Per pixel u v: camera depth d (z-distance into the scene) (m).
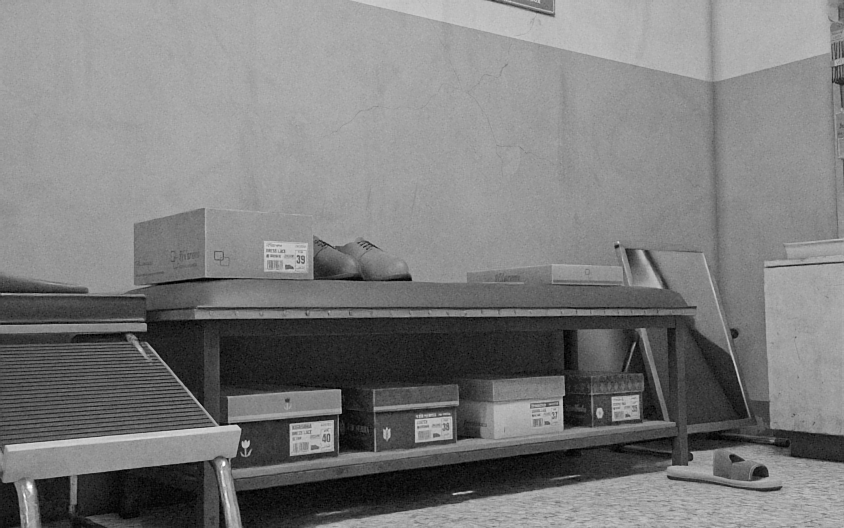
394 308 1.803
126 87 1.981
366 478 2.277
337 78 2.293
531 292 2.046
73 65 1.920
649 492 2.035
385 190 2.359
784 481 2.163
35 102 1.872
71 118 1.911
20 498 1.157
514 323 2.016
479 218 2.539
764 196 3.027
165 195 2.017
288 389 1.801
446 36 2.506
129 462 1.250
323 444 1.759
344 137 2.296
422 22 2.460
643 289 2.274
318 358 2.217
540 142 2.691
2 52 1.842
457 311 1.895
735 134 3.115
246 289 1.641
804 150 2.925
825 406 2.427
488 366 2.528
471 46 2.556
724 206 3.141
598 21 2.864
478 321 1.956
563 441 2.085
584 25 2.827
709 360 2.776
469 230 2.515
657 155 2.995
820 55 2.894
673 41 3.073
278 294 1.672
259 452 1.679
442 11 2.502
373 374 2.307
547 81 2.721
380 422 1.847
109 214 1.944
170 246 1.751
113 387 1.416
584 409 2.239
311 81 2.249
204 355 1.591
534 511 1.842
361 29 2.344
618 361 2.834
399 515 1.824
